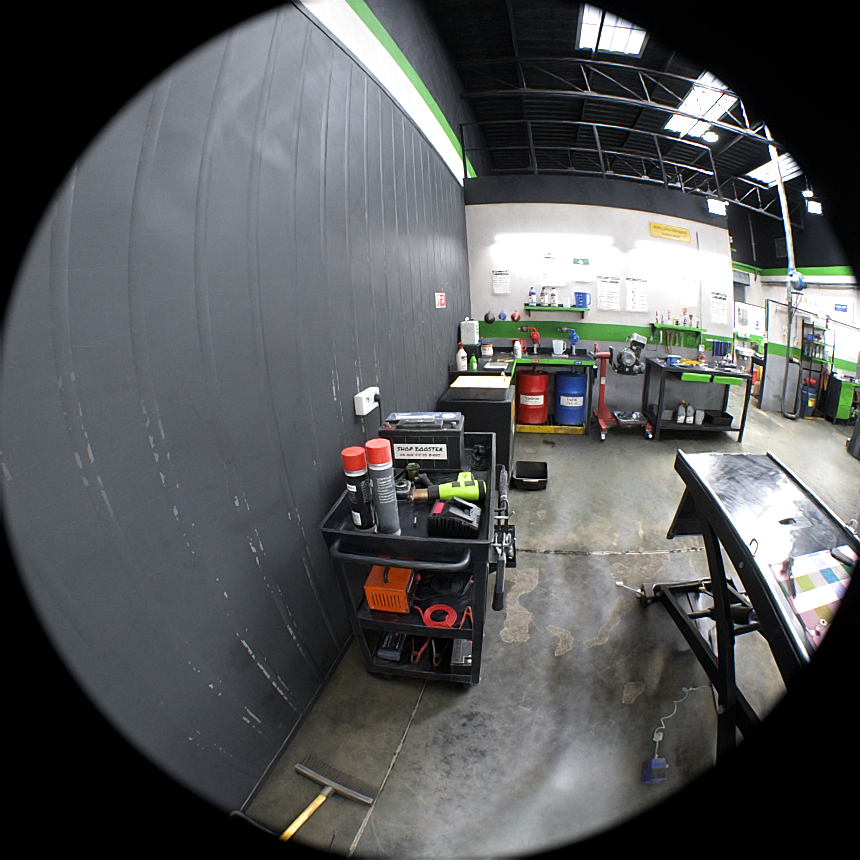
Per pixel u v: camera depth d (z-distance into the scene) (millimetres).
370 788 695
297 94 776
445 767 804
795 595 431
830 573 422
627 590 1604
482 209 3764
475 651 1003
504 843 440
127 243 433
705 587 1414
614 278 3617
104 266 392
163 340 594
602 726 863
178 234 566
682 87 2565
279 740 798
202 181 576
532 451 3516
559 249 3697
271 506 998
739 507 894
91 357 408
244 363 871
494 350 4314
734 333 5937
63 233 266
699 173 5833
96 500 420
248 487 900
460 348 3161
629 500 2469
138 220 438
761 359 4151
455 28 2418
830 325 2872
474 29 2424
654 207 3116
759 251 7197
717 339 3407
